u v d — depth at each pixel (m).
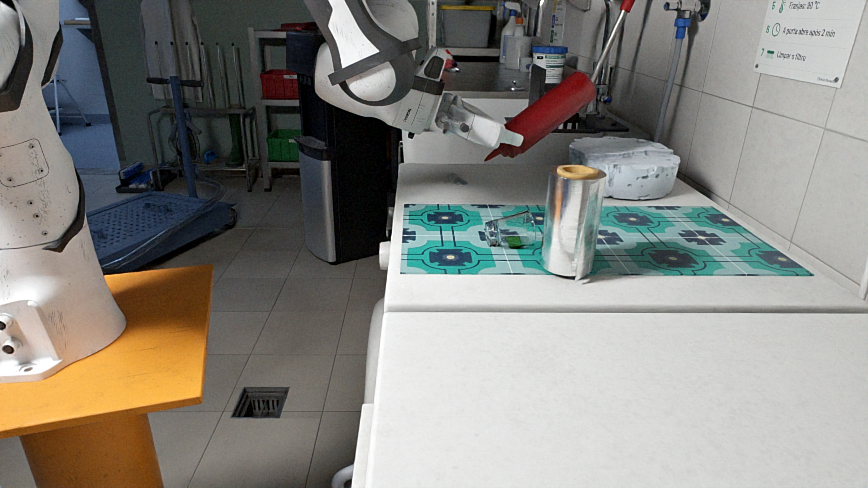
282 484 1.444
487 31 3.669
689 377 0.496
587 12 1.844
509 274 0.681
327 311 2.263
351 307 2.295
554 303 0.619
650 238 0.791
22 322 0.599
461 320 0.580
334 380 1.848
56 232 0.600
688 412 0.453
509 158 1.337
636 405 0.460
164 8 3.430
